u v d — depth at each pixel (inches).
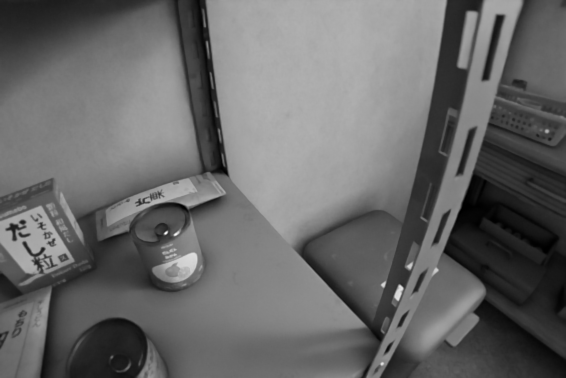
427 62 30.07
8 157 13.99
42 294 12.17
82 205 17.93
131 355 8.51
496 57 4.24
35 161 14.96
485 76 4.83
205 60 17.89
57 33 12.75
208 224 17.21
